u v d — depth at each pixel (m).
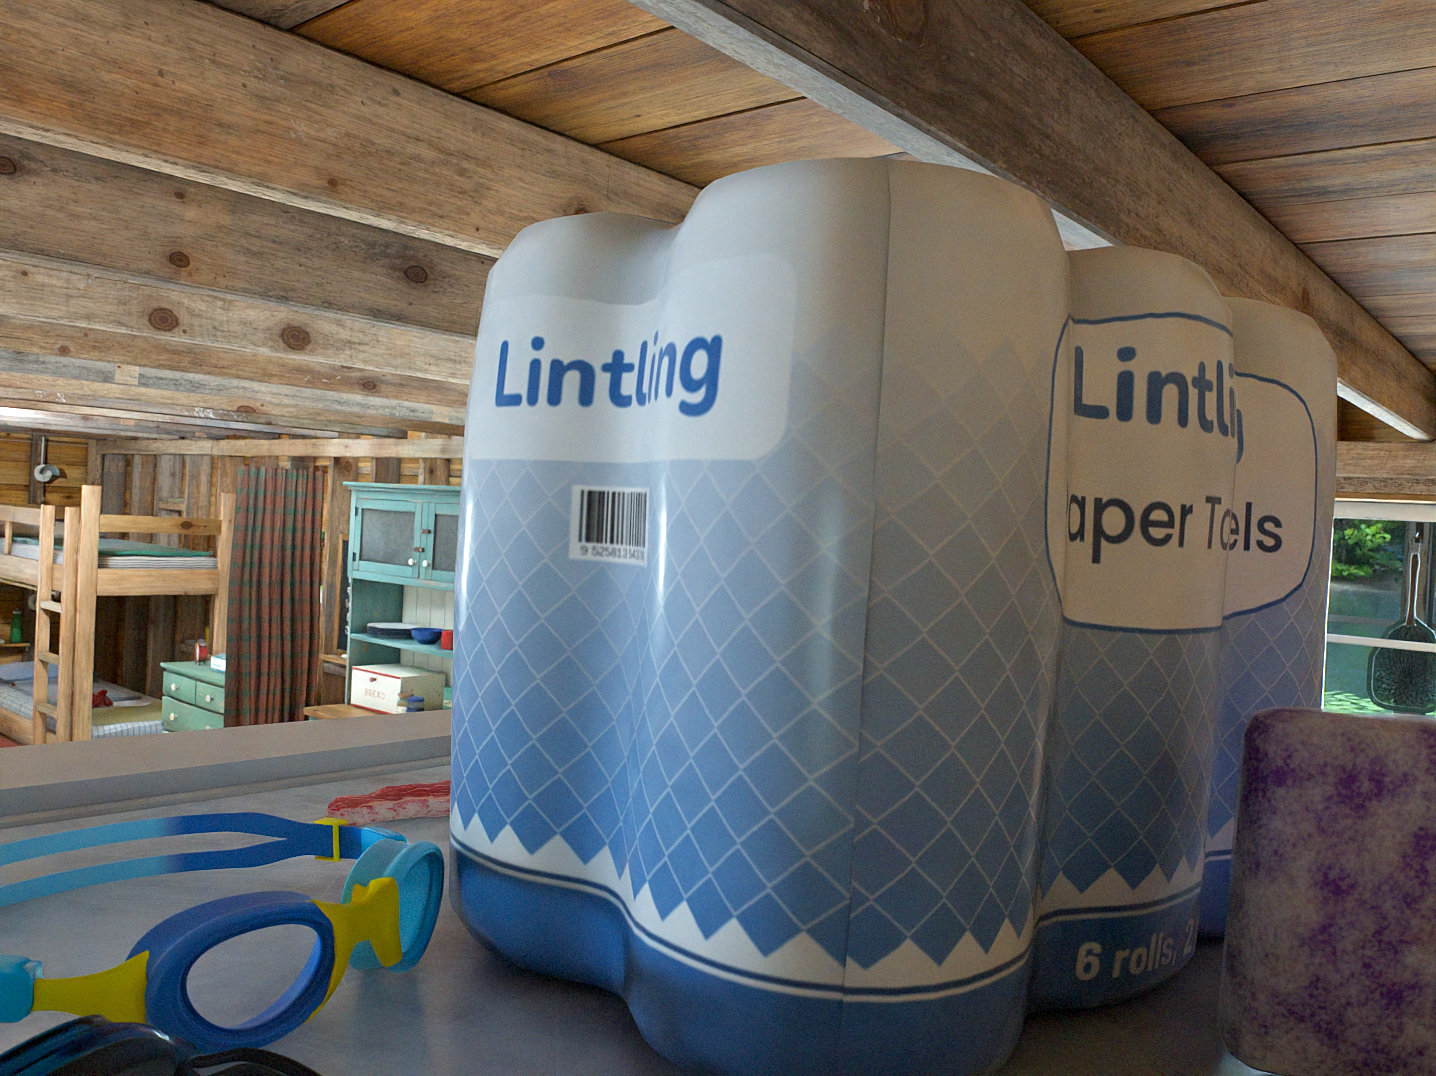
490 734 0.389
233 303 2.318
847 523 0.294
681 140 1.381
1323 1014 0.332
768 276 0.305
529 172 1.339
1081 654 0.363
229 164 1.061
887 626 0.295
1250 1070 0.344
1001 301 0.302
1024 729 0.316
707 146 1.398
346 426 5.257
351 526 5.260
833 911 0.296
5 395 4.143
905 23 0.809
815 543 0.295
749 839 0.303
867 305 0.295
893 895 0.295
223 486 6.750
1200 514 0.385
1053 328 0.319
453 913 0.446
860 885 0.294
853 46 0.761
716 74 1.167
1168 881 0.384
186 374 3.460
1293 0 0.914
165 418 5.210
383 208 1.192
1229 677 0.444
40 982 0.294
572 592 0.374
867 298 0.295
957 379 0.295
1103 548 0.366
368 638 5.184
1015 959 0.323
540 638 0.377
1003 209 0.307
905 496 0.294
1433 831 0.326
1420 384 2.567
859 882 0.294
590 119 1.325
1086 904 0.370
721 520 0.309
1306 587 0.457
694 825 0.314
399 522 5.032
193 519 6.372
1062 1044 0.358
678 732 0.320
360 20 1.073
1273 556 0.449
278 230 1.744
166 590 6.274
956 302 0.296
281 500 5.695
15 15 0.910
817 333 0.297
